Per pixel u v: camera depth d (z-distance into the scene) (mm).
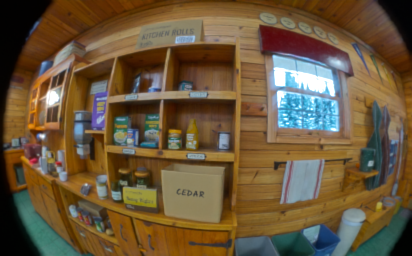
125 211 673
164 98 827
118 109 975
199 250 669
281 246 1060
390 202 773
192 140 862
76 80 928
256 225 1130
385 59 980
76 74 906
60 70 819
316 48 983
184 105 1109
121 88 977
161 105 845
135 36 1126
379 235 678
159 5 1092
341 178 1094
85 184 802
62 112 843
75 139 948
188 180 686
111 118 896
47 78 858
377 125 961
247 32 1095
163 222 666
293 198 1028
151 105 1117
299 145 1104
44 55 1037
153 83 1113
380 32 587
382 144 986
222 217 736
